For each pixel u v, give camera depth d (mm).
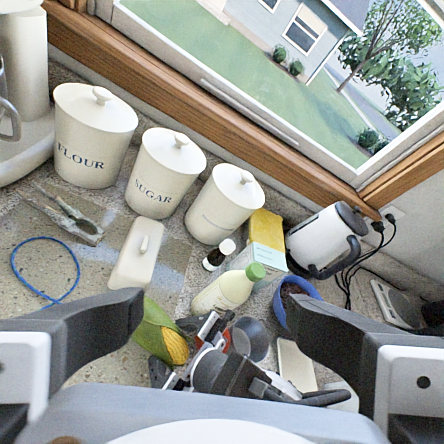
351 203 728
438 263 940
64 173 498
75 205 491
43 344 53
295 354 544
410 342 59
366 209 739
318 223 664
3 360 51
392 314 834
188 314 477
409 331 784
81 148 446
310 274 738
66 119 412
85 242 456
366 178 761
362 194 764
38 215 442
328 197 759
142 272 425
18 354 51
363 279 921
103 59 556
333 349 97
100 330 97
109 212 522
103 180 525
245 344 501
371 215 752
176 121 653
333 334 97
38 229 427
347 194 720
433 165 646
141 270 427
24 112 496
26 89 469
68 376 87
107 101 436
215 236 583
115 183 580
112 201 545
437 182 697
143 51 574
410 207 768
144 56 560
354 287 854
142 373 379
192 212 581
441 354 55
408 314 887
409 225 821
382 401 55
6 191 441
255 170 735
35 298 367
